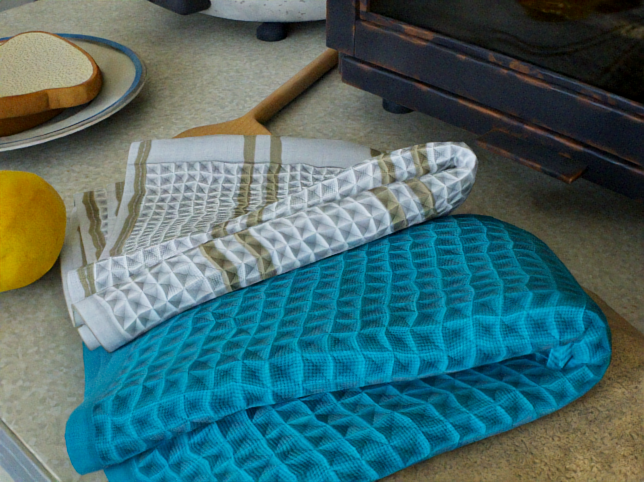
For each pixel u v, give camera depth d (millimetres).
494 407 252
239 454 256
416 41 494
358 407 259
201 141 455
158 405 261
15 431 335
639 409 260
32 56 573
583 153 444
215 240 321
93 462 266
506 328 259
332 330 272
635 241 443
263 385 259
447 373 268
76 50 572
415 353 260
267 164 453
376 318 274
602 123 429
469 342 260
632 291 408
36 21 724
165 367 278
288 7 653
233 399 259
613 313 325
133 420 261
